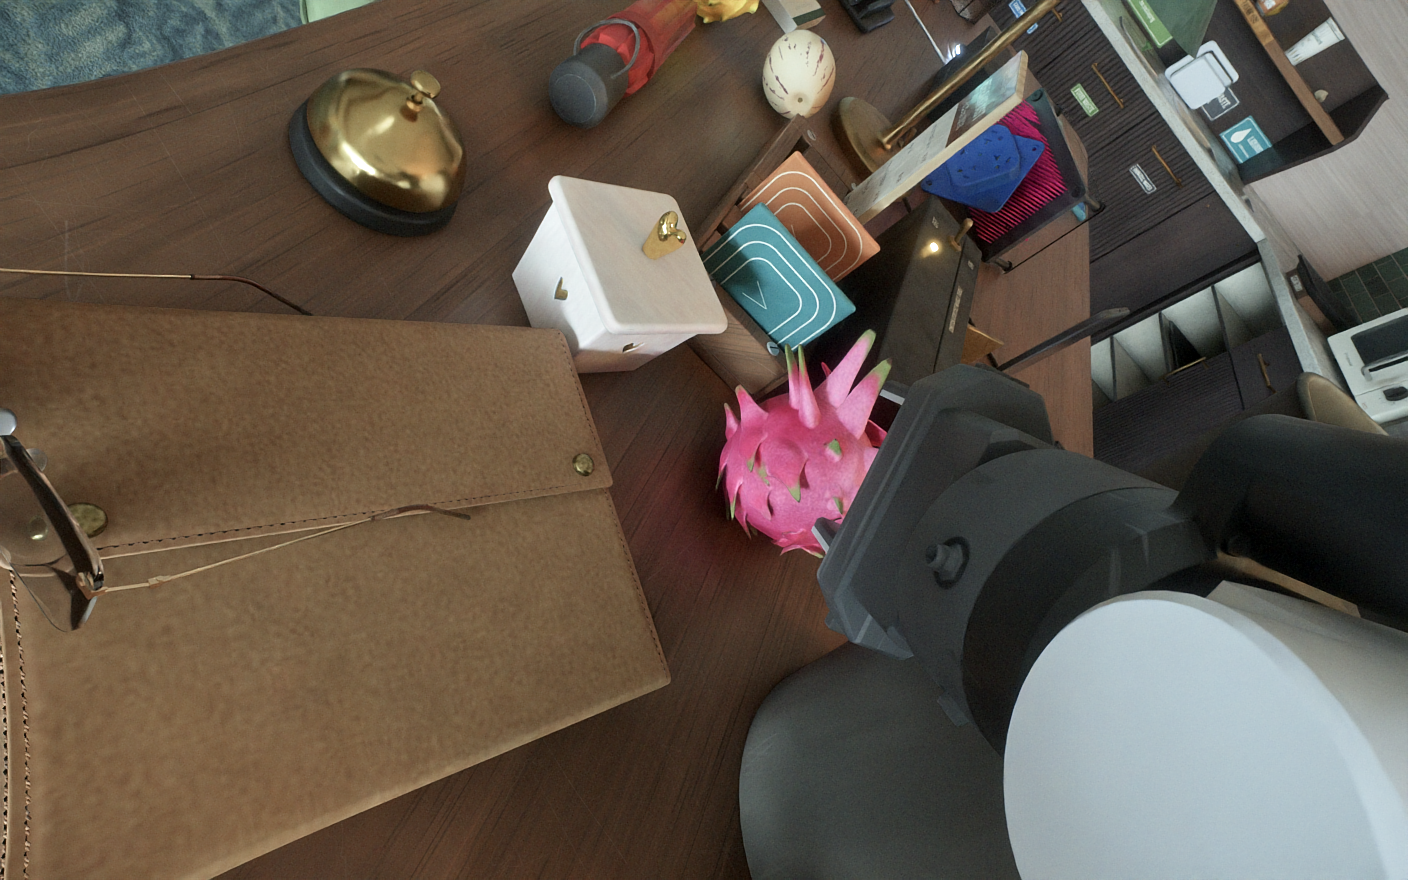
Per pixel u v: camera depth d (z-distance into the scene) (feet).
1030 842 0.477
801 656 1.640
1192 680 0.409
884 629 0.913
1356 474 0.524
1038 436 1.012
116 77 1.225
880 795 1.138
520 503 1.215
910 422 1.016
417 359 1.182
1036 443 0.875
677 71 2.353
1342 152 11.194
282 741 0.887
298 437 1.019
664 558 1.509
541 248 1.471
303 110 1.357
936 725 1.087
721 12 2.522
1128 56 9.544
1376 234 11.646
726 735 1.428
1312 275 9.783
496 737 1.040
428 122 1.355
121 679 0.825
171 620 0.870
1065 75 9.953
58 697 0.794
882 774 1.141
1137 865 0.411
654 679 1.239
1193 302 10.909
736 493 1.570
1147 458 9.069
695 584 1.532
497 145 1.702
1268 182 11.600
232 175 1.269
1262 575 0.600
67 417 0.874
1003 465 0.787
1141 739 0.426
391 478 1.075
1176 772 0.404
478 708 1.041
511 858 1.101
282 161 1.339
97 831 0.775
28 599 0.811
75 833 0.768
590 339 1.402
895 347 1.842
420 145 1.342
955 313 2.157
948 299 2.167
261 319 1.056
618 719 1.298
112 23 4.594
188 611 0.882
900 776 1.116
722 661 1.495
